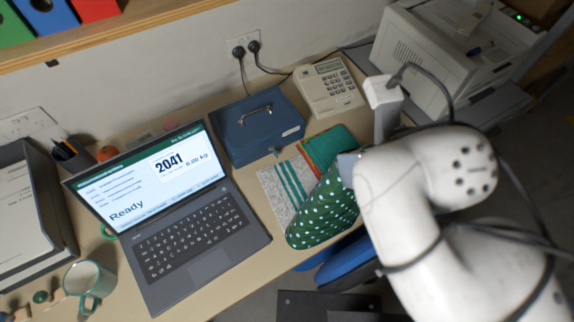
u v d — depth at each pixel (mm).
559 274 1521
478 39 997
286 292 1437
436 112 1033
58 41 442
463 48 973
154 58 862
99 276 683
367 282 1009
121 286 759
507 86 1168
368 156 269
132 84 888
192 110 1048
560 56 1414
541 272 229
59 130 878
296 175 924
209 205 855
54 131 873
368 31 1277
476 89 1016
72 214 850
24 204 780
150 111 998
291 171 931
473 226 229
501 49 971
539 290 222
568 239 1614
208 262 776
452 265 223
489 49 973
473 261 228
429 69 978
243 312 1403
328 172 565
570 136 1960
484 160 251
